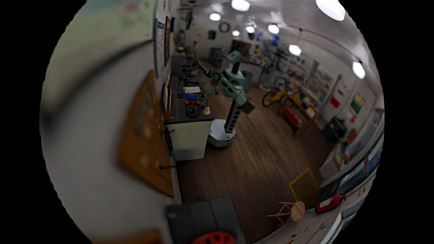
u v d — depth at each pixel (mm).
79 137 69
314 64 2725
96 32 54
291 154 1883
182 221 368
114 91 186
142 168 279
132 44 215
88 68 71
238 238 310
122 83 224
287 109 2591
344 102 1718
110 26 82
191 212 416
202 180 1387
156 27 427
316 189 1203
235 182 1417
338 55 1296
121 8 78
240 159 1717
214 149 1798
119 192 138
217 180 1415
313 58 2523
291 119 2492
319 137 2446
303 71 3407
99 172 100
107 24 70
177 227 335
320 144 2211
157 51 583
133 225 116
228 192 1295
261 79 4107
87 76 72
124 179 180
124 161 182
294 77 3866
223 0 1796
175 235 294
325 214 330
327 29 681
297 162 1736
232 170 1558
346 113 1668
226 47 5825
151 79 489
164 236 227
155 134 539
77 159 54
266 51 5067
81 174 53
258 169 1604
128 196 167
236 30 6820
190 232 326
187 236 304
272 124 2503
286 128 2482
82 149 72
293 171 1581
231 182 1412
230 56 999
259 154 1827
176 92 1262
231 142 1853
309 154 1909
